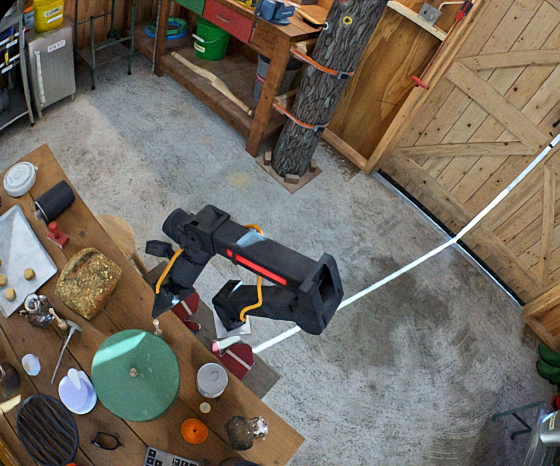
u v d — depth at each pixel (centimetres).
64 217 81.5
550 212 188.0
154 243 65.6
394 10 177.6
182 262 65.5
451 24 163.4
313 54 159.4
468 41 164.8
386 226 231.6
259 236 58.3
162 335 75.9
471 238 239.5
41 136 171.2
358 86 225.1
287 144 200.9
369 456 146.9
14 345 59.0
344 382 164.2
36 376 58.4
